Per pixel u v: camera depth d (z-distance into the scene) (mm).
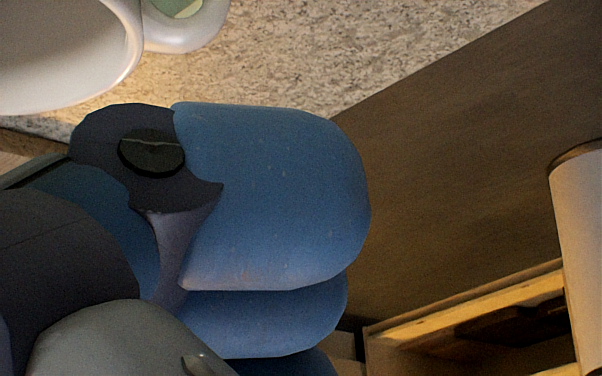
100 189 81
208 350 58
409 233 3376
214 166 86
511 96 2586
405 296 3978
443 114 2639
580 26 2317
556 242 3589
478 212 3268
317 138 91
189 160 86
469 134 2758
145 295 84
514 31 2310
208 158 86
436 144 2794
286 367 111
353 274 3689
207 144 87
